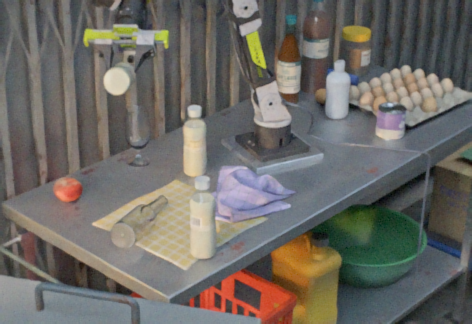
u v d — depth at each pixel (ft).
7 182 8.092
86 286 9.211
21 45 7.846
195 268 6.730
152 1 8.732
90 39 7.258
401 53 12.164
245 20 7.639
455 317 10.398
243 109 9.147
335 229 10.372
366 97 9.042
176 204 7.516
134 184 7.799
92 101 8.616
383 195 12.893
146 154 8.278
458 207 10.693
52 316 4.433
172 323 4.400
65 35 8.046
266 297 8.625
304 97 9.424
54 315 4.440
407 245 10.142
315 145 8.485
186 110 9.461
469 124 8.926
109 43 7.168
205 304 9.170
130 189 7.724
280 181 7.883
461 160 10.793
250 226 7.235
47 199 7.560
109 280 9.425
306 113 9.088
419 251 9.590
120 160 8.171
